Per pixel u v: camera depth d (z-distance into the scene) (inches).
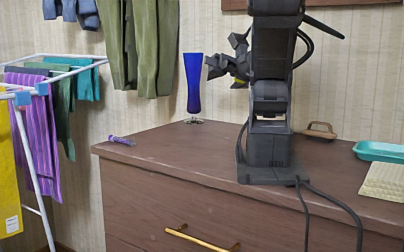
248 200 27.60
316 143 36.82
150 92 44.35
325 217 23.83
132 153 34.10
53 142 51.53
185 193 31.16
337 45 36.74
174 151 34.60
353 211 22.44
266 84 28.42
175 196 31.91
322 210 23.84
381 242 22.55
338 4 35.12
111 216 37.74
